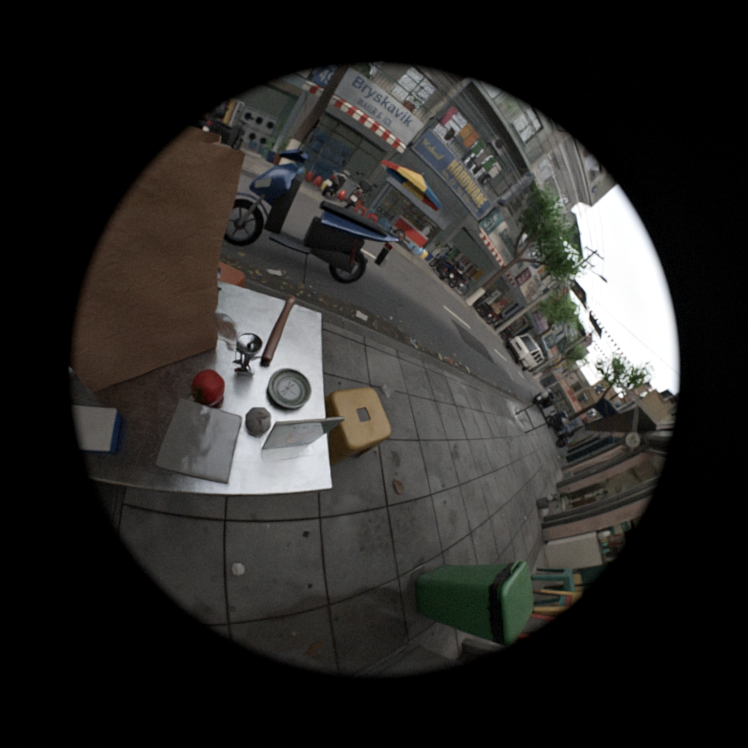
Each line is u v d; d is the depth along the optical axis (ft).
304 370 1.483
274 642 0.946
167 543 1.041
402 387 5.237
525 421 13.275
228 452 0.749
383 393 4.634
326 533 2.226
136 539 0.829
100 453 0.389
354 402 2.553
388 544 2.587
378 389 4.604
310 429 0.858
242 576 1.322
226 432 0.790
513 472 6.923
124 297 0.401
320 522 2.292
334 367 4.132
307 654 0.982
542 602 2.876
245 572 1.372
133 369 0.627
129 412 0.576
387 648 1.371
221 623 0.827
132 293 0.423
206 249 0.578
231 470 0.819
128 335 0.507
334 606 1.591
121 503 0.904
